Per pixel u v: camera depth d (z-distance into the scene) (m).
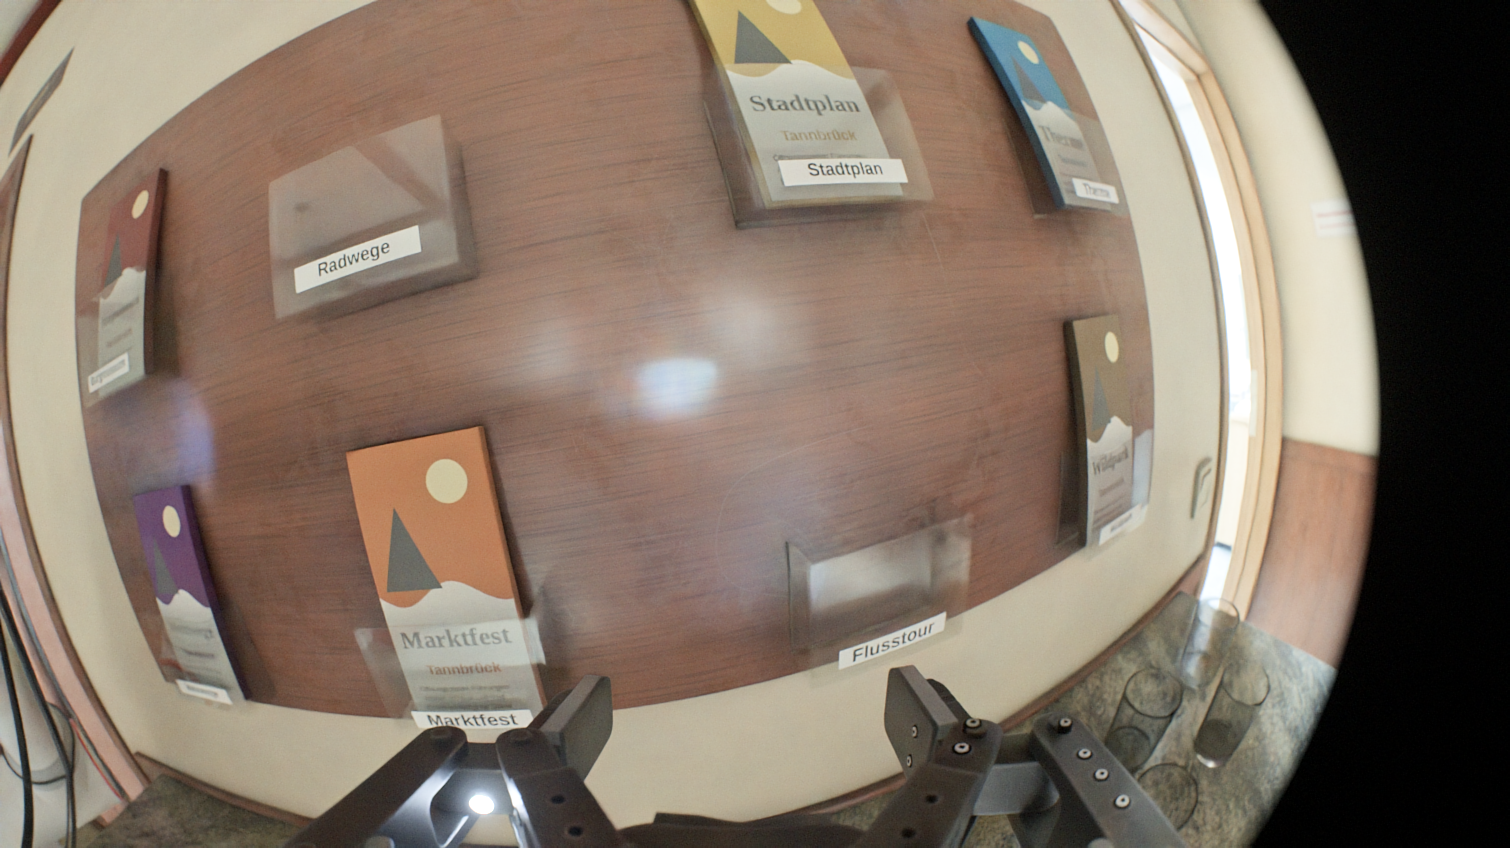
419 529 0.277
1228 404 0.256
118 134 0.276
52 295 0.299
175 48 0.265
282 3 0.262
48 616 0.623
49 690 0.527
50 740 0.135
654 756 0.325
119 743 0.366
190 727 0.352
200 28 0.263
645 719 0.320
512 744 0.084
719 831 0.053
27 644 0.510
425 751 0.079
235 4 0.260
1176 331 0.266
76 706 0.596
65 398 0.311
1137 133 0.239
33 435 0.320
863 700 0.316
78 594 0.342
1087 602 0.304
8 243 0.281
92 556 0.331
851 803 0.314
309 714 0.333
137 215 0.260
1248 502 0.369
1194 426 0.277
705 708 0.318
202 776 0.365
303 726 0.336
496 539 0.275
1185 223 0.246
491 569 0.276
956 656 0.311
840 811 0.314
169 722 0.355
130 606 0.335
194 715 0.348
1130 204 0.255
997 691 0.316
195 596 0.289
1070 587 0.303
